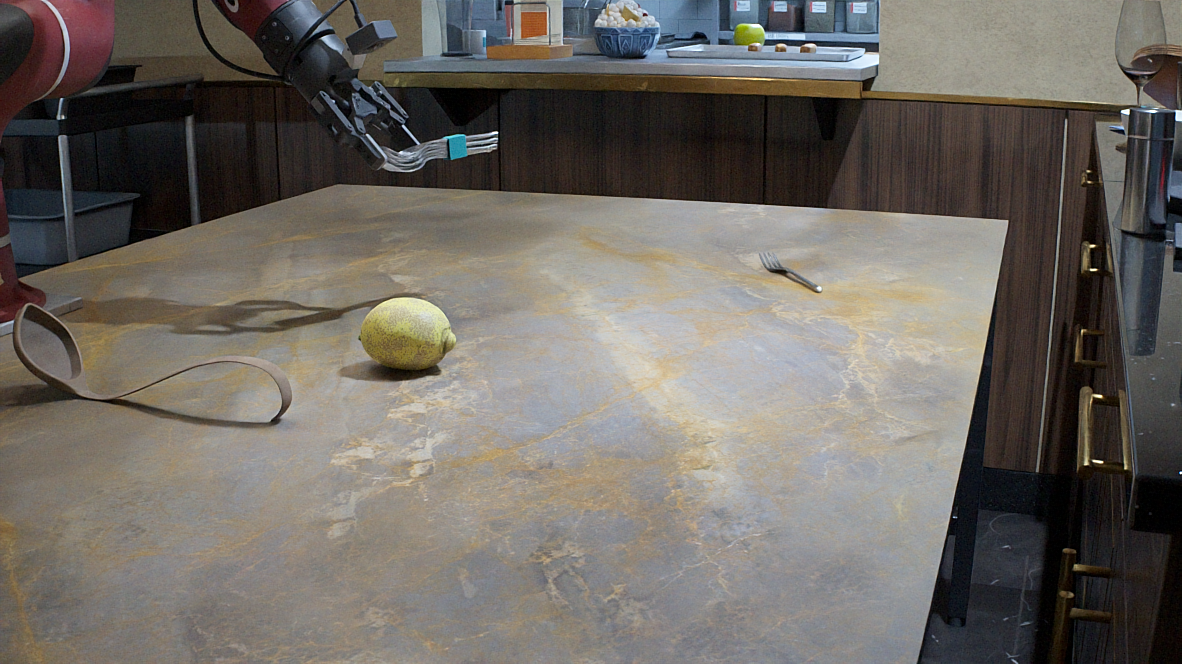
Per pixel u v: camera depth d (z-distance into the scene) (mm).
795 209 2194
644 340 1374
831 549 853
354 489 965
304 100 3184
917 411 1133
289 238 1972
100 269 1766
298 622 755
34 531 877
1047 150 2547
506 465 1014
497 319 1467
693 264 1754
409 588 802
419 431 1094
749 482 974
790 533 880
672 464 1014
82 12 1489
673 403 1164
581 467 1009
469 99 3011
